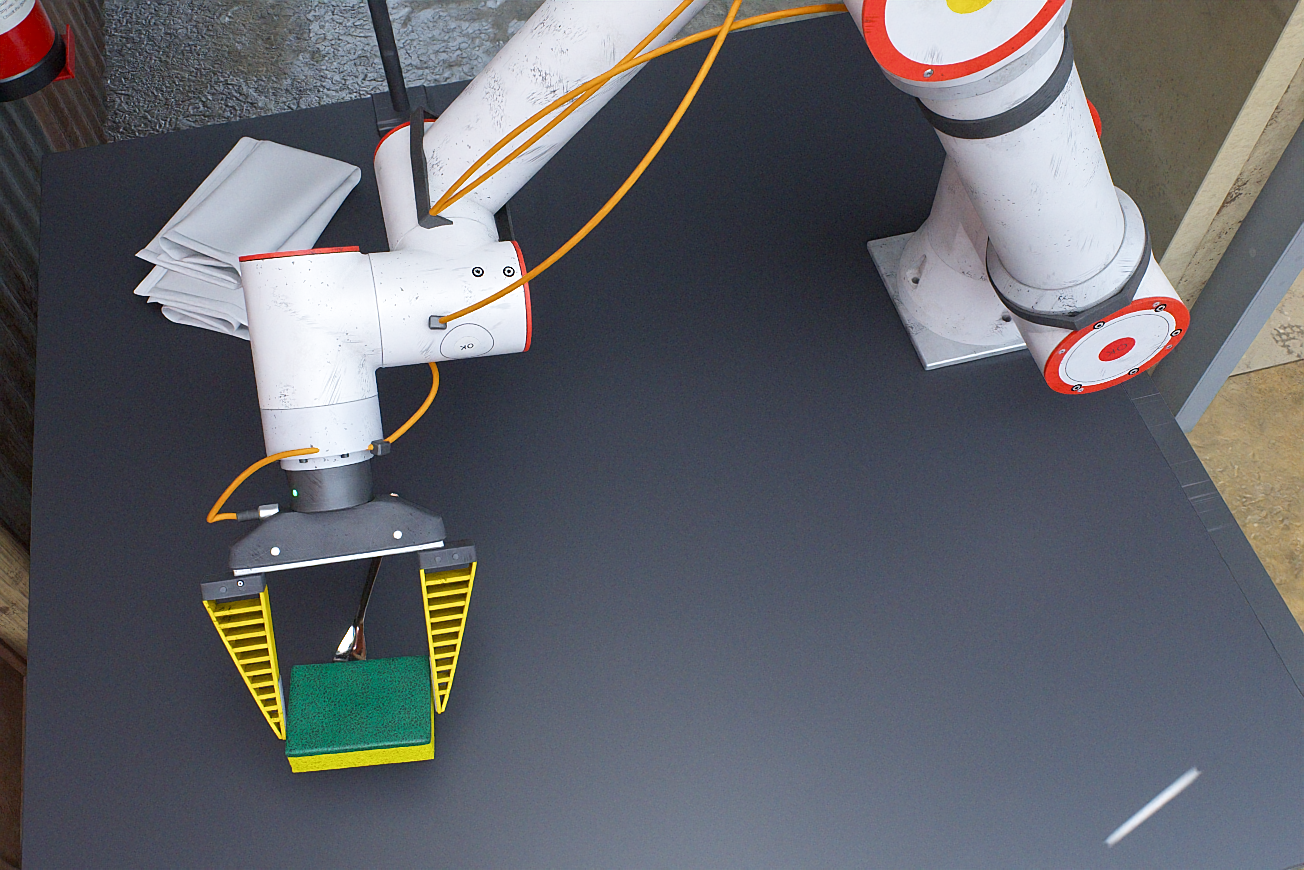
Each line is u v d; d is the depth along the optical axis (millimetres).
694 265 1196
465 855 886
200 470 1070
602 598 998
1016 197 775
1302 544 1888
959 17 609
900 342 1141
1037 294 885
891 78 691
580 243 1213
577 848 888
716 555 1019
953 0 598
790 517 1038
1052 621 983
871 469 1064
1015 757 922
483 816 901
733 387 1114
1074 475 1059
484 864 882
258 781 917
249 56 2544
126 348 1145
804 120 1308
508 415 1099
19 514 1560
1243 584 1003
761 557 1018
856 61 1359
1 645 1660
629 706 947
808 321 1156
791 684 956
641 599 997
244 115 2445
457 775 918
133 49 2560
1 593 1391
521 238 1218
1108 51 1720
